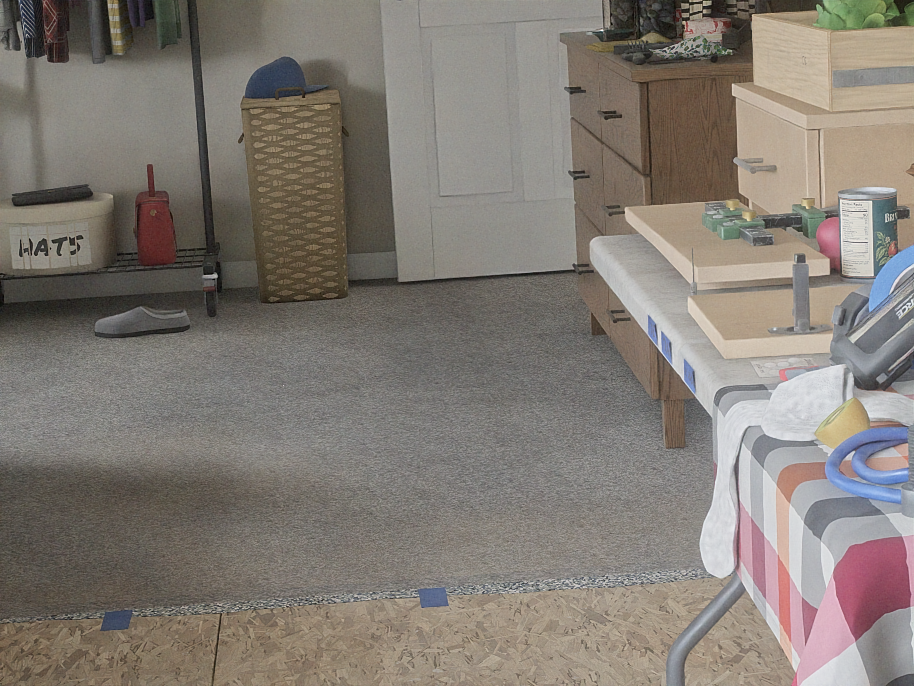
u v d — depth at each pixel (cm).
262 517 460.8
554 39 715.9
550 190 723.8
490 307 678.2
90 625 397.4
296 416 549.4
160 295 732.5
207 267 683.6
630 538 431.2
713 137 484.3
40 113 725.9
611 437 510.7
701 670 357.2
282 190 698.3
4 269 693.9
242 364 615.2
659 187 485.6
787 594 181.7
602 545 427.7
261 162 696.1
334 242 702.7
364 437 524.0
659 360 492.7
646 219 296.2
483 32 713.4
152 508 472.6
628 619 384.0
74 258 688.4
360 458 504.6
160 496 481.9
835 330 220.2
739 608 386.4
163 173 731.8
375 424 536.3
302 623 391.8
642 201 487.4
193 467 505.2
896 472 172.1
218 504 472.8
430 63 713.6
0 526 465.4
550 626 382.6
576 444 506.1
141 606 405.5
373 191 736.9
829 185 314.8
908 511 166.8
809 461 184.6
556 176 724.0
